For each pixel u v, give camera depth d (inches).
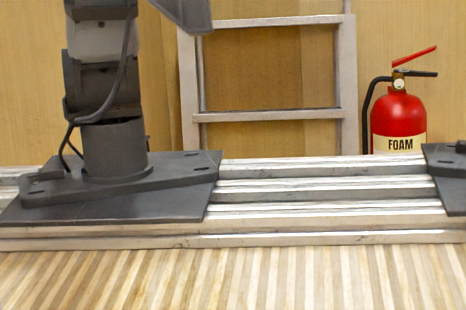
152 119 85.30
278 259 29.06
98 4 27.90
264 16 90.56
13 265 29.97
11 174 35.64
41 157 75.36
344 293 26.46
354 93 88.43
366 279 27.25
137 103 31.24
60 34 71.82
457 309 25.08
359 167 34.08
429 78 90.82
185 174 32.31
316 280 27.41
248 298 26.55
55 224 29.87
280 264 28.68
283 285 27.23
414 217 29.17
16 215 30.52
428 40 89.62
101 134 31.36
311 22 86.44
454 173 31.19
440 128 92.33
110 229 30.37
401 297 25.98
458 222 29.09
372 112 87.89
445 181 30.98
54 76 72.99
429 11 88.71
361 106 92.46
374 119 87.32
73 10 27.79
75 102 30.92
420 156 34.50
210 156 35.44
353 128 88.97
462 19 88.63
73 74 29.44
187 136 90.98
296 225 29.66
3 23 72.02
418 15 88.95
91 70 29.85
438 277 27.06
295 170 34.37
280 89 92.77
